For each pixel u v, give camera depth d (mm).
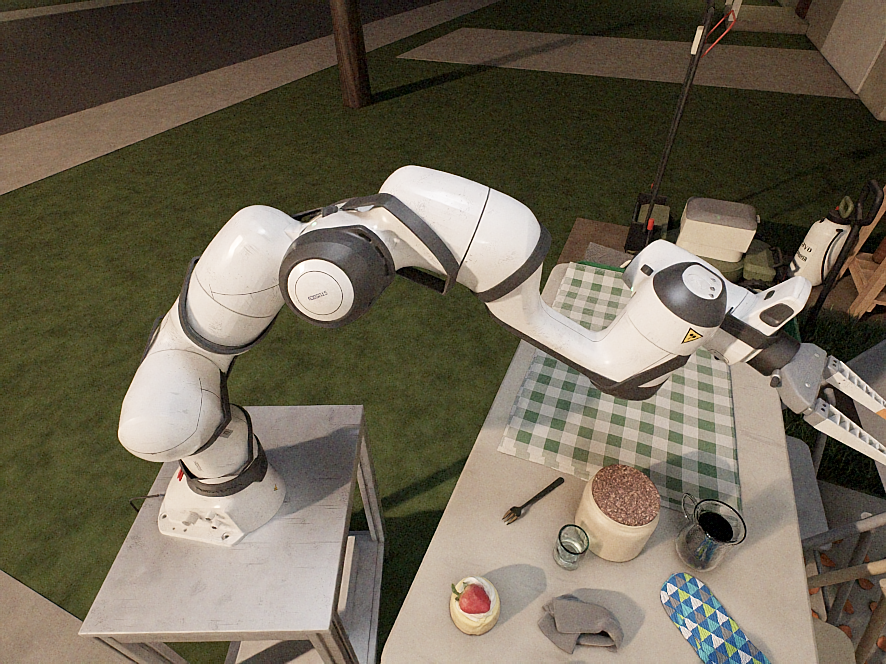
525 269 495
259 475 811
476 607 697
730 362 590
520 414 1040
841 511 1645
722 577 786
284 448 978
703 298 508
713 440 987
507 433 1002
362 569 1362
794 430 1777
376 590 1330
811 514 1191
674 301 511
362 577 1346
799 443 1354
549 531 846
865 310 2337
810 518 1183
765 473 933
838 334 2282
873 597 1436
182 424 581
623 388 580
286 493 901
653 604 755
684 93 2066
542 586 777
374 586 1338
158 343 647
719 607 747
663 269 555
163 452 582
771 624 733
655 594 766
